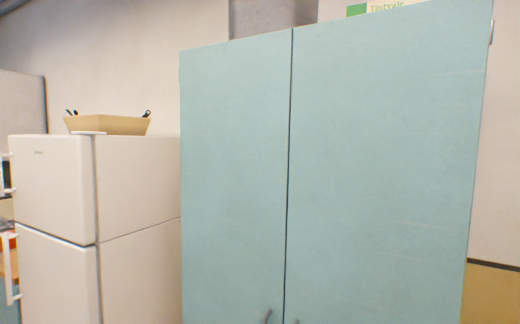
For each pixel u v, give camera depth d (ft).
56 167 3.488
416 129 1.915
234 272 2.824
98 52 6.203
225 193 2.795
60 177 3.459
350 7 2.655
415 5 1.856
